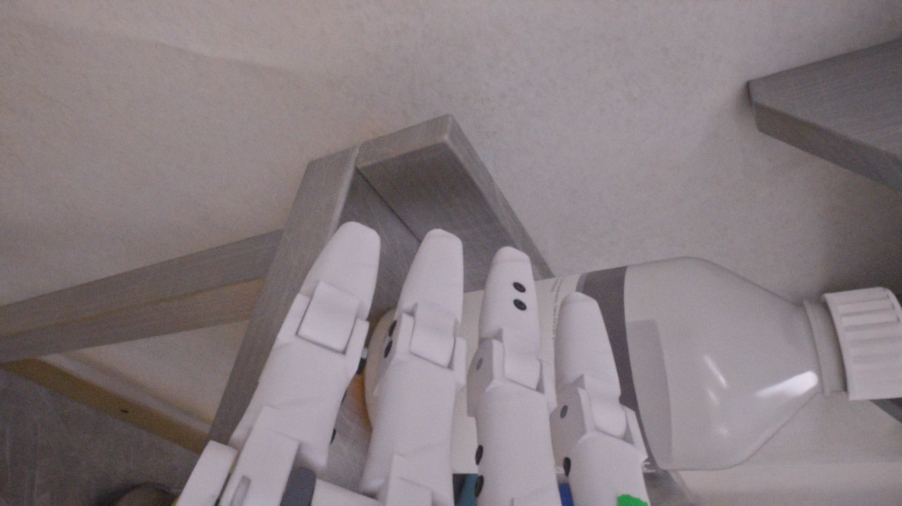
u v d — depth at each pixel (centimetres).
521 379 11.4
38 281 64.9
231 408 24.6
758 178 37.0
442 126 29.1
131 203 49.4
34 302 49.1
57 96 39.9
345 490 7.4
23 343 48.9
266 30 33.1
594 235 44.2
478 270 37.8
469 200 32.2
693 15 28.7
